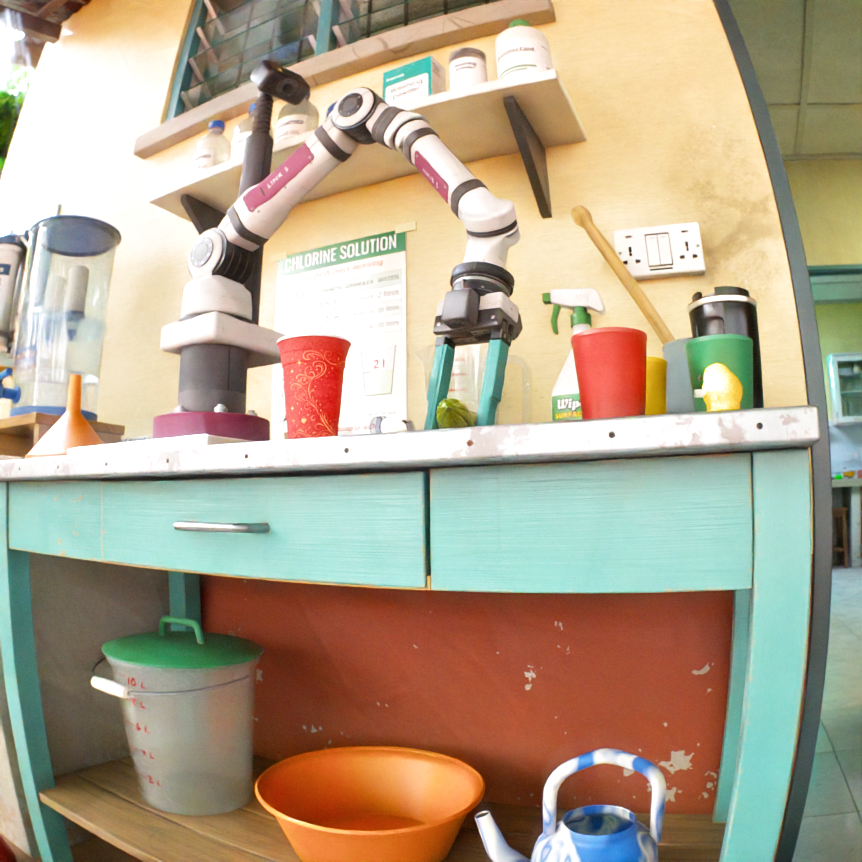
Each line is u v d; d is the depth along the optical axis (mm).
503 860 657
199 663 901
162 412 1450
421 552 586
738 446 449
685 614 941
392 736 1131
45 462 796
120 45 1817
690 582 488
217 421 825
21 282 1822
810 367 885
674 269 967
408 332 1192
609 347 583
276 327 1319
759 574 459
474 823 913
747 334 674
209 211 1299
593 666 994
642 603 973
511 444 522
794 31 2175
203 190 1229
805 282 894
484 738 1057
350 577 614
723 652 907
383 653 1154
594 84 1076
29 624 917
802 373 893
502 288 682
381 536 604
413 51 1239
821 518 859
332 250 1279
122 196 1634
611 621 991
